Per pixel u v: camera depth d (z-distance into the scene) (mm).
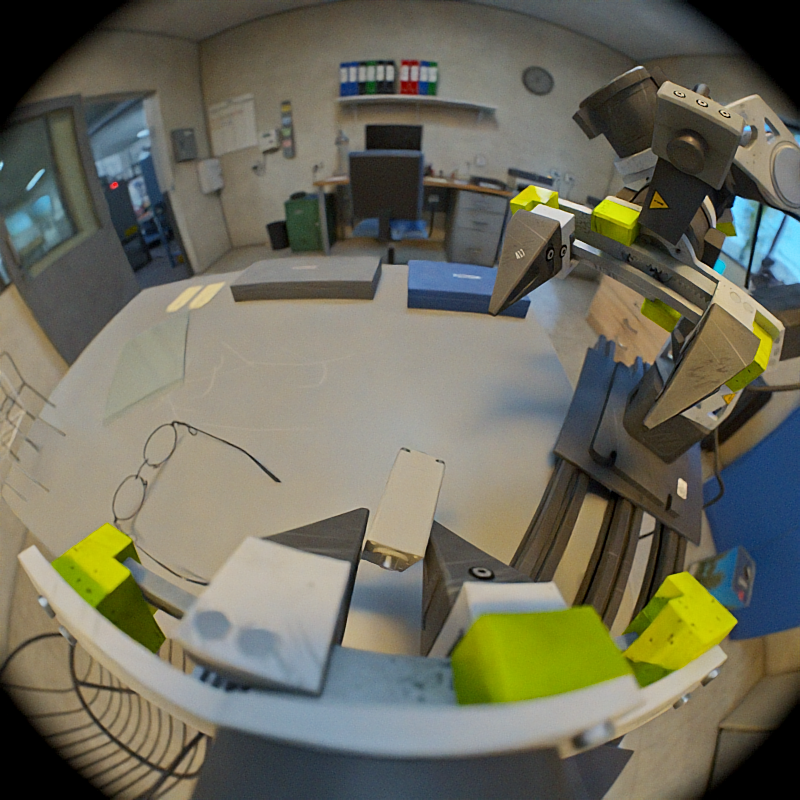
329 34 930
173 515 199
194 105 1158
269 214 2435
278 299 435
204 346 355
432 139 1863
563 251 120
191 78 893
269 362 333
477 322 406
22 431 585
